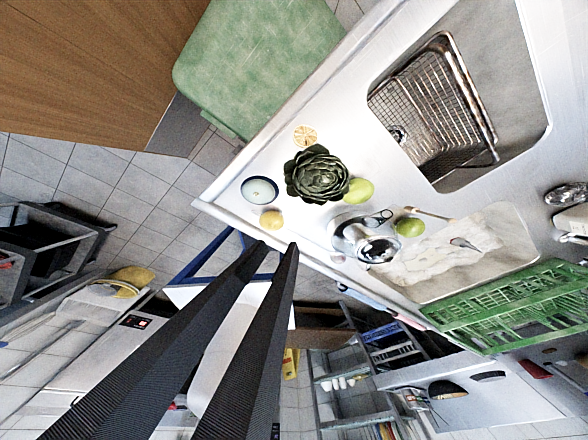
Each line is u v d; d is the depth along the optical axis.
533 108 0.276
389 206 0.356
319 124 0.263
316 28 0.348
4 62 0.289
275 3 0.326
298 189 0.240
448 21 0.246
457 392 1.138
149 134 0.652
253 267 0.085
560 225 0.391
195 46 0.358
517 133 0.322
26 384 1.105
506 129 0.328
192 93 0.405
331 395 1.905
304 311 1.844
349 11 0.382
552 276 0.517
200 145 0.988
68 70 0.353
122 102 0.485
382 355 1.446
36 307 1.095
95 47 0.357
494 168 0.323
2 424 0.960
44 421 1.044
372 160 0.299
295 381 2.233
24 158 0.981
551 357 1.055
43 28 0.291
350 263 0.454
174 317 0.054
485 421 1.164
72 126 0.438
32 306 1.088
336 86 0.237
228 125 0.451
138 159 1.015
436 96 0.357
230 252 1.488
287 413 1.877
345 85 0.237
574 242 0.418
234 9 0.328
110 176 1.064
